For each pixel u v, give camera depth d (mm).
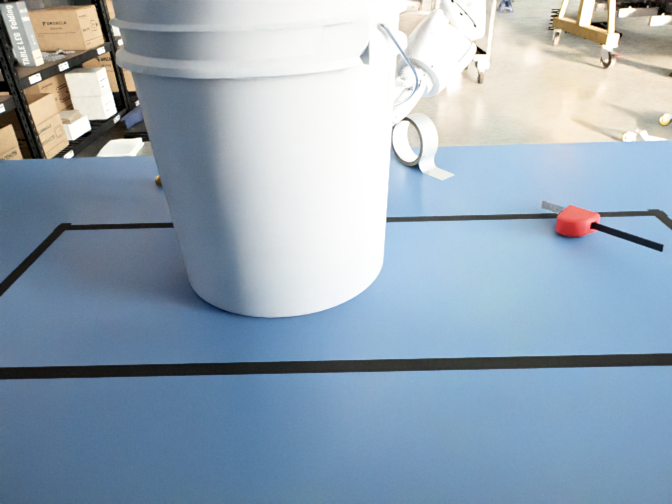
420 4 8946
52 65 2742
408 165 960
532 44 6100
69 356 534
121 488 399
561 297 592
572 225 693
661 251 622
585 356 507
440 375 492
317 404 466
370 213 563
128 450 429
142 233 766
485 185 873
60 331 570
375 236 593
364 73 469
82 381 502
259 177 478
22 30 2637
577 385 475
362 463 411
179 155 492
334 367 506
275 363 514
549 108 3750
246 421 452
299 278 548
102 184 937
